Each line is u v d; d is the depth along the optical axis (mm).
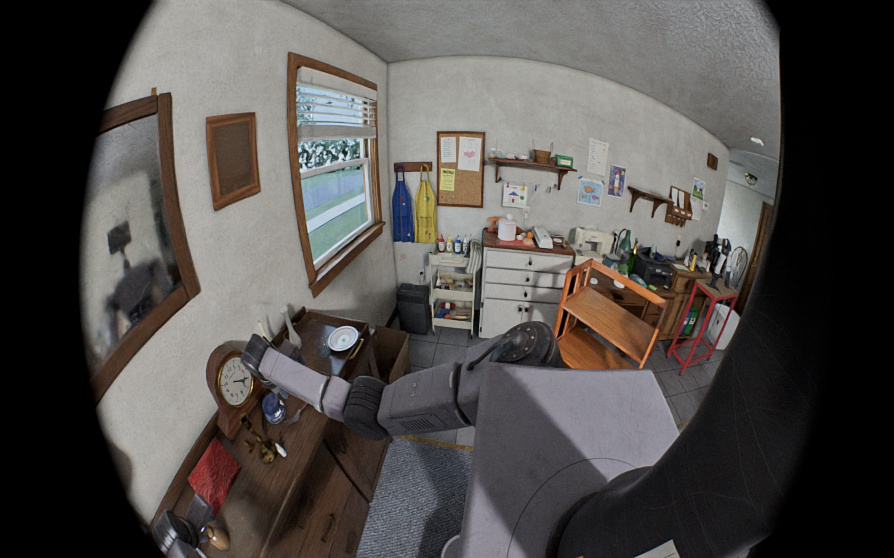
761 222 1573
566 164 1717
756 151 766
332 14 760
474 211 2181
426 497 1092
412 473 1216
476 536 88
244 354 342
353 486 768
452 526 951
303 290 1088
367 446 950
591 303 1404
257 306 755
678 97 1101
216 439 397
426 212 2211
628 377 170
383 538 848
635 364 1869
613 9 595
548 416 152
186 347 372
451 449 1375
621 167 1780
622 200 1898
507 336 307
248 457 422
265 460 436
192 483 221
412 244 2393
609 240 1841
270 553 235
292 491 403
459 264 2008
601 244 1893
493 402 165
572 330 1685
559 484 108
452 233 2293
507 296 2002
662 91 1180
